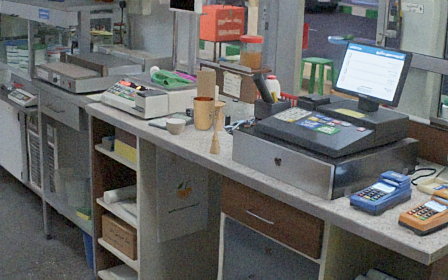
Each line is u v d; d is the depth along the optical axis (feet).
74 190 11.213
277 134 6.268
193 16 9.678
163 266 8.688
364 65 6.457
